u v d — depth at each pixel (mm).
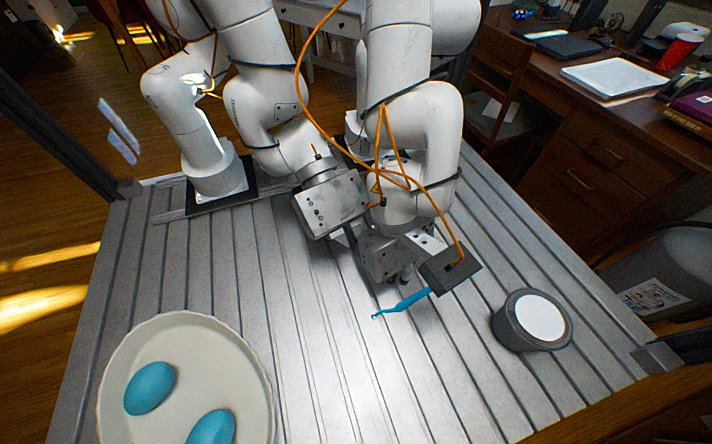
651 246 774
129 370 446
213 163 604
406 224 385
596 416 974
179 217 645
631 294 824
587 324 492
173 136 537
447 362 453
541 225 619
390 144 340
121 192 676
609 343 465
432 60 490
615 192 933
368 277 549
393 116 312
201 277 557
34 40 2886
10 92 464
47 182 1780
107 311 527
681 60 1078
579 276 542
